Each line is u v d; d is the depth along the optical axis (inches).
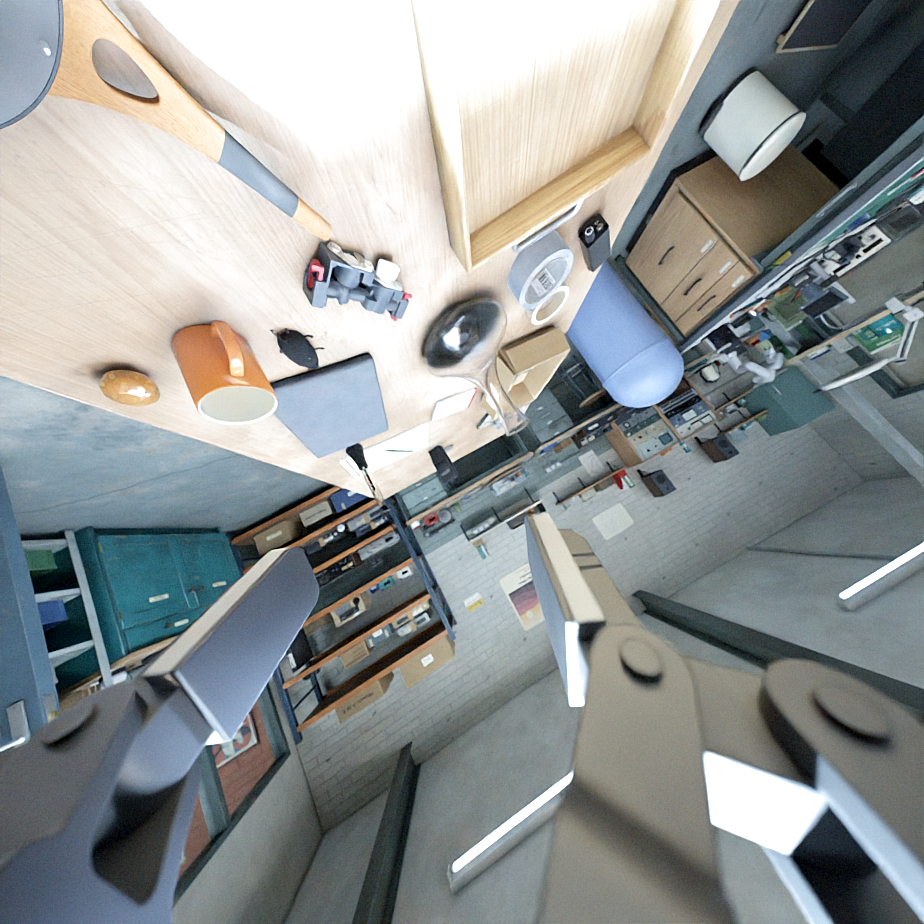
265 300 14.22
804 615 87.18
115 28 6.99
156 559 81.22
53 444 50.30
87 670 65.87
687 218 65.81
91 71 7.27
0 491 46.95
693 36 12.52
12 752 2.00
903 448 74.22
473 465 140.26
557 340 30.16
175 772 2.13
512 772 88.73
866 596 82.27
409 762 112.08
